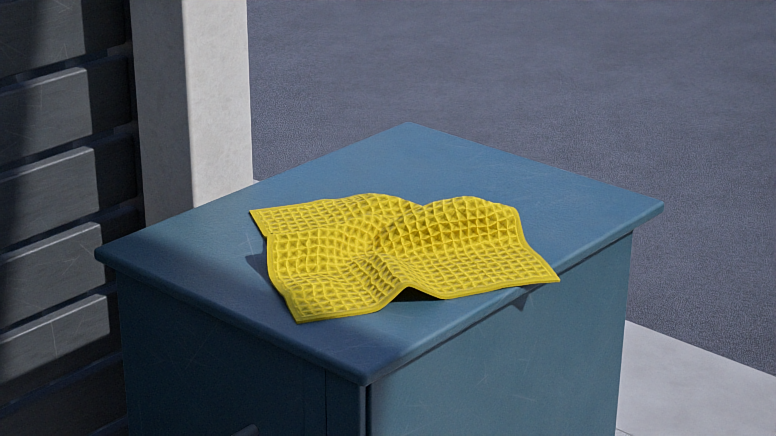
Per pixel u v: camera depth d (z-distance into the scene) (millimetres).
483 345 1074
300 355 985
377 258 1074
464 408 1079
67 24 1231
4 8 1177
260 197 1213
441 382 1044
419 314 1023
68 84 1250
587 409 1237
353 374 953
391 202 1176
